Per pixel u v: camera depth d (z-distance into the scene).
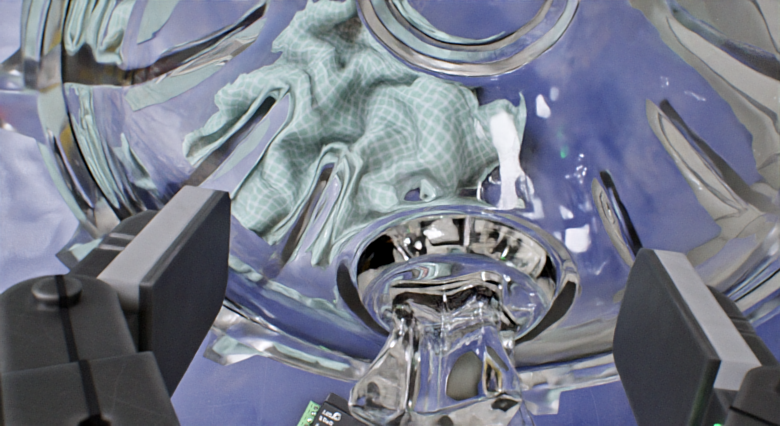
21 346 0.076
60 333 0.079
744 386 0.088
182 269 0.105
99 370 0.066
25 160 0.532
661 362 0.111
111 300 0.086
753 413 0.083
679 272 0.118
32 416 0.059
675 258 0.123
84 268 0.102
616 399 0.537
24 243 0.521
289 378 0.520
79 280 0.089
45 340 0.077
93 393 0.062
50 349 0.076
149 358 0.068
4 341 0.076
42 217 0.525
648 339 0.118
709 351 0.096
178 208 0.114
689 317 0.104
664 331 0.111
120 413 0.061
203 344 0.519
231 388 0.515
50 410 0.060
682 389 0.102
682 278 0.116
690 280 0.116
